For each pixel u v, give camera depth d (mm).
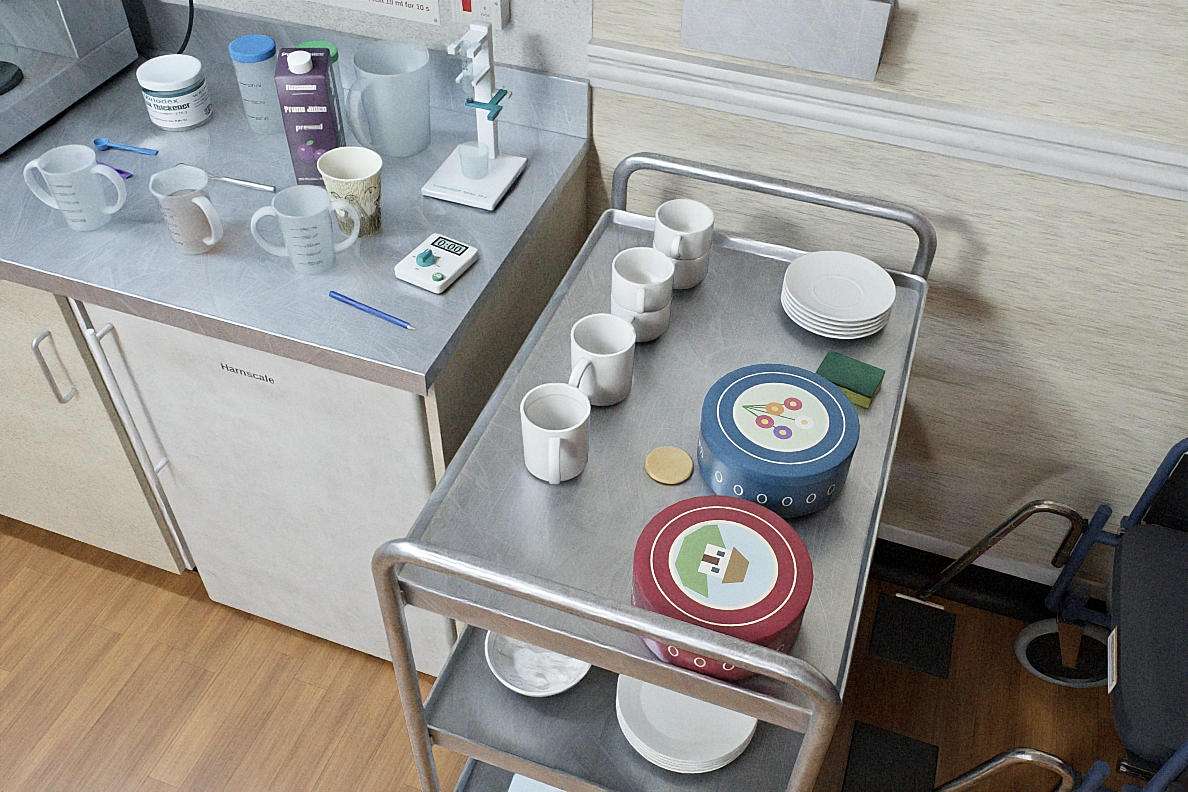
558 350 1415
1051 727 1967
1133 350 1662
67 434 1796
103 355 1537
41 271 1452
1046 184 1526
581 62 1647
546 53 1658
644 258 1413
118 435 1742
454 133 1729
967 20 1409
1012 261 1629
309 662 2035
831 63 1431
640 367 1395
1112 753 1933
